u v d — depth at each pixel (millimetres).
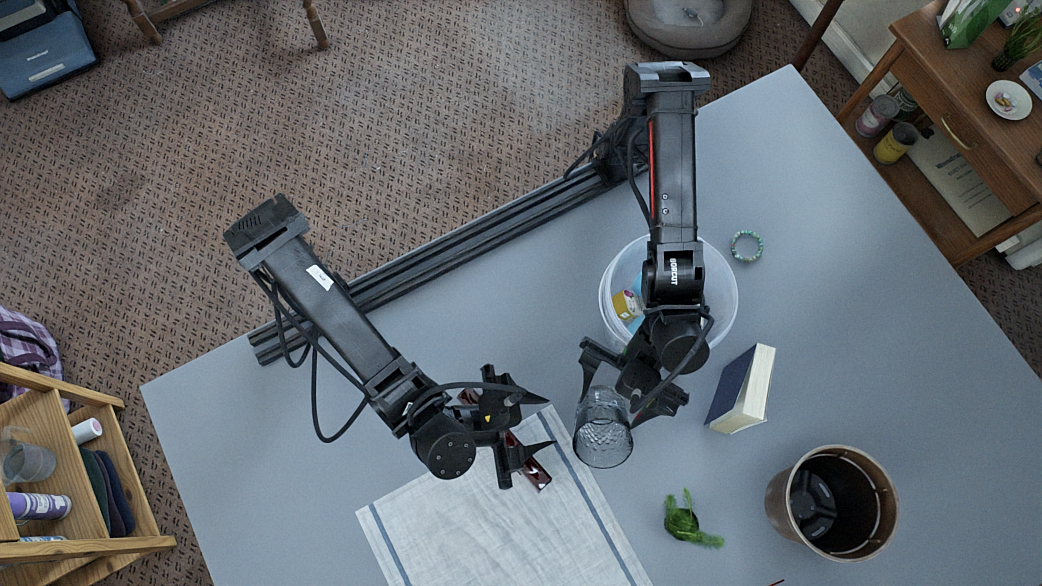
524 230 1239
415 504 1103
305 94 2274
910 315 1208
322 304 778
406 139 2221
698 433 1142
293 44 2337
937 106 1601
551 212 1246
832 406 1157
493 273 1230
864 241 1253
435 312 1206
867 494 1016
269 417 1147
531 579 1068
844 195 1282
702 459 1128
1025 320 2036
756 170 1298
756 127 1328
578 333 1195
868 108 1885
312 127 2234
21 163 2190
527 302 1213
